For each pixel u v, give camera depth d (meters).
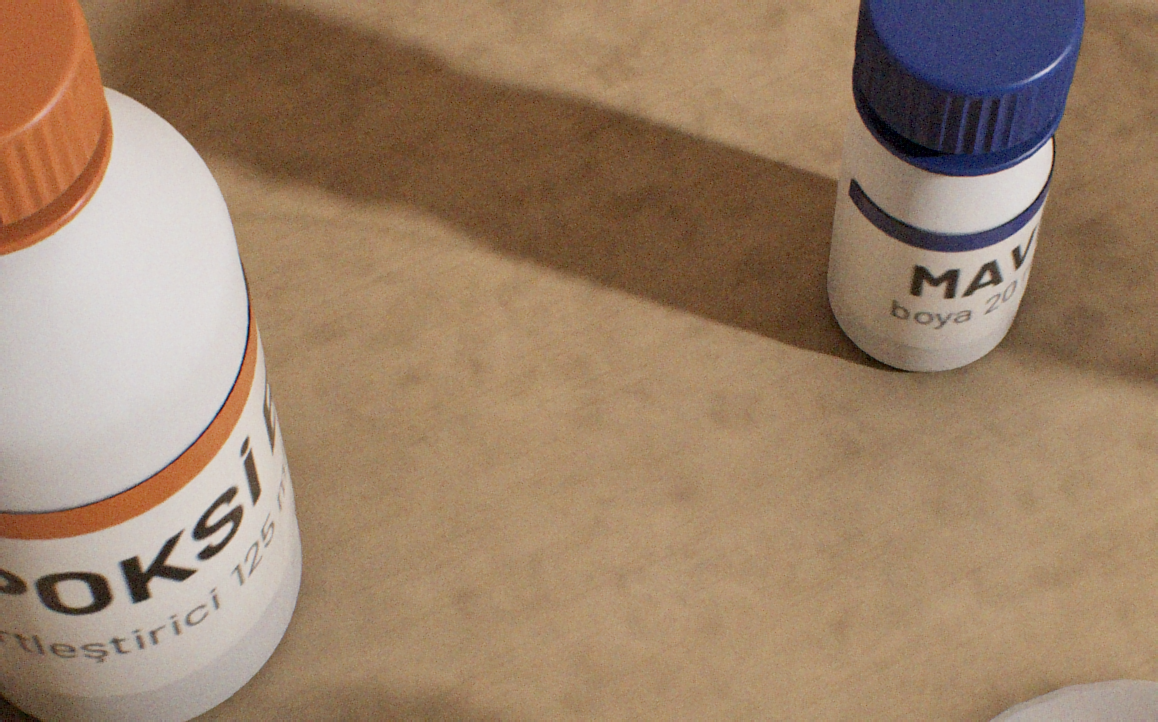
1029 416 0.419
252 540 0.369
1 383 0.316
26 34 0.295
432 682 0.400
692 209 0.435
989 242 0.390
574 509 0.412
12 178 0.295
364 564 0.408
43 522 0.336
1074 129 0.442
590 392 0.421
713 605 0.406
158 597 0.360
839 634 0.404
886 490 0.414
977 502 0.413
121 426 0.324
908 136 0.371
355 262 0.430
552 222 0.434
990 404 0.420
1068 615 0.405
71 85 0.293
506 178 0.437
